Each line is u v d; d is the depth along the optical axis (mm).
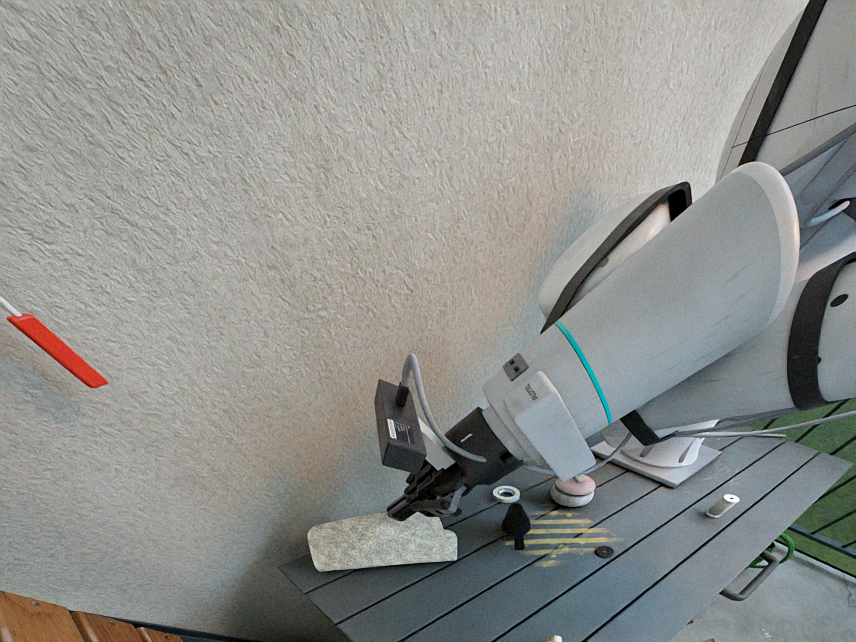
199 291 219
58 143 156
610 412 232
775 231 152
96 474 262
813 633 984
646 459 557
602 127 286
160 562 354
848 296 194
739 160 270
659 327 183
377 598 381
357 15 176
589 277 212
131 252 191
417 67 202
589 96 264
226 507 351
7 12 131
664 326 182
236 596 464
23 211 163
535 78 237
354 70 189
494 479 297
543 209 309
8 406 208
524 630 366
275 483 364
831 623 1010
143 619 399
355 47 183
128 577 346
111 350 216
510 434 254
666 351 193
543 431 222
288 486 376
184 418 268
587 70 251
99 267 189
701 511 513
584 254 220
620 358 196
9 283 176
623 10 237
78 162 162
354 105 198
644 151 324
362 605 374
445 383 396
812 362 216
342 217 233
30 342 195
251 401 288
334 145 206
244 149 187
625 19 241
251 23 161
